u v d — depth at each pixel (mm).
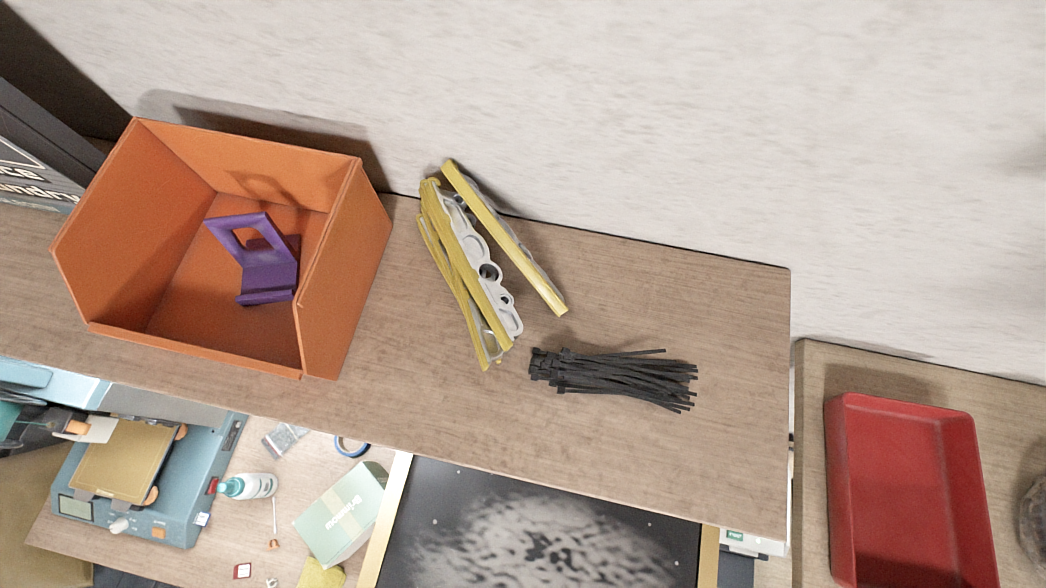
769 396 313
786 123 227
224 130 346
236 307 337
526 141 282
